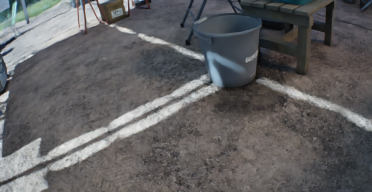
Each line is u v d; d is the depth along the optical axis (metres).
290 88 0.939
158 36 1.785
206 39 0.897
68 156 0.759
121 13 2.585
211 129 0.813
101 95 1.135
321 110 0.778
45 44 2.468
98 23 2.703
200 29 1.063
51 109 1.081
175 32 1.801
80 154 0.767
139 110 0.977
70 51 1.923
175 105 0.972
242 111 0.870
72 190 0.610
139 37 1.850
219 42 0.893
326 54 1.142
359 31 1.363
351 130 0.646
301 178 0.552
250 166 0.638
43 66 1.736
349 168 0.519
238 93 0.976
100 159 0.739
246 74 0.990
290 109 0.825
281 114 0.812
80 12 4.141
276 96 0.911
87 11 3.974
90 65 1.520
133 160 0.726
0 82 1.380
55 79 1.425
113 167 0.702
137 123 0.900
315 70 1.024
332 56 1.112
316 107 0.799
